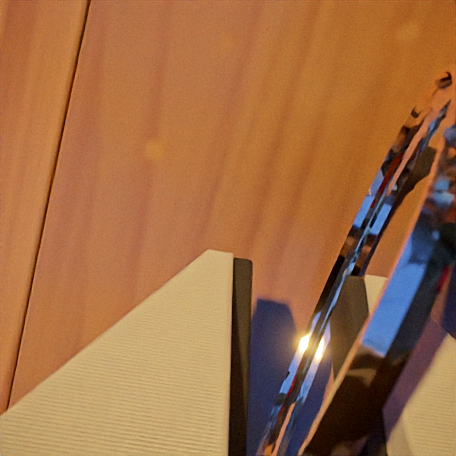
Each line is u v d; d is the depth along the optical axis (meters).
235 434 0.058
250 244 0.092
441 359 0.064
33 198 0.097
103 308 0.102
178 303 0.065
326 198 0.087
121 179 0.093
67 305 0.103
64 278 0.101
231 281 0.069
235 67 0.083
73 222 0.097
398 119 0.081
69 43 0.087
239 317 0.068
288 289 0.093
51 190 0.096
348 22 0.078
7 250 0.102
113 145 0.091
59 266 0.101
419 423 0.057
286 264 0.092
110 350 0.058
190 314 0.064
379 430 0.060
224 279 0.070
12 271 0.103
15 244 0.101
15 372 0.112
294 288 0.093
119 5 0.083
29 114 0.092
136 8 0.083
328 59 0.080
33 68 0.089
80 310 0.103
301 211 0.088
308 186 0.087
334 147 0.084
